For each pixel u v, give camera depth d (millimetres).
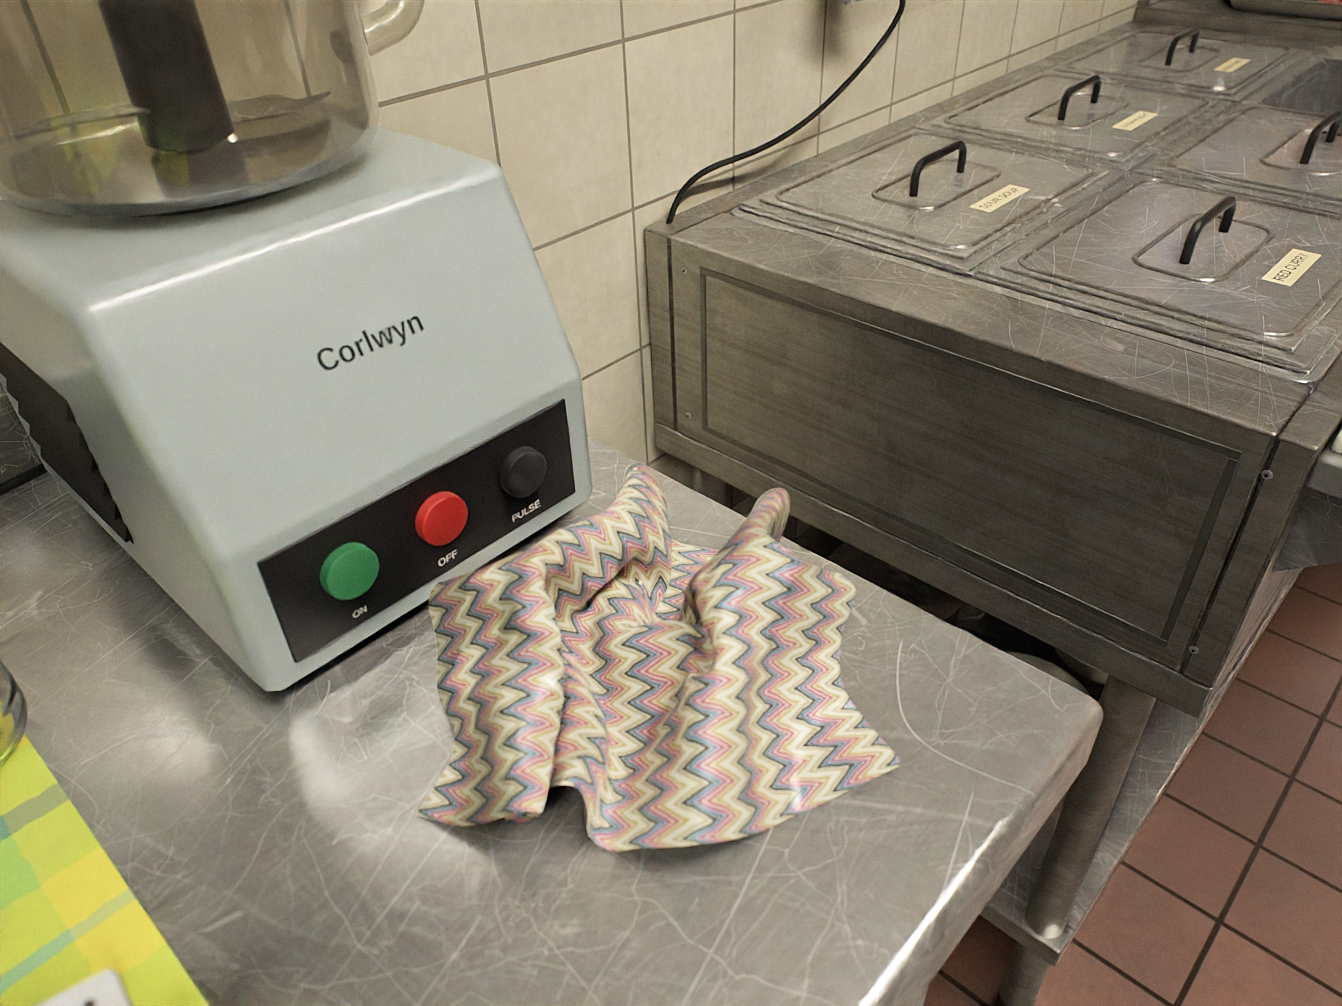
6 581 518
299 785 406
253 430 391
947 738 415
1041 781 397
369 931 353
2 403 571
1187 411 658
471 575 420
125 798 404
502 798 365
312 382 406
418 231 435
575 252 897
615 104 862
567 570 420
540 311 479
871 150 1072
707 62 925
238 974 342
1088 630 802
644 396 1056
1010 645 1410
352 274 416
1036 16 1370
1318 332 719
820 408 894
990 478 798
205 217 412
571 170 854
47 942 353
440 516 452
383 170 454
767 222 945
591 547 427
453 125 749
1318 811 1401
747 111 996
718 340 947
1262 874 1325
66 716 441
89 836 388
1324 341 708
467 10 720
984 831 378
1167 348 720
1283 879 1319
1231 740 1506
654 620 470
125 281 363
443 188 443
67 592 510
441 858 376
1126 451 703
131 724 436
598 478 576
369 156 472
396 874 372
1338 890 1303
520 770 364
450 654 425
